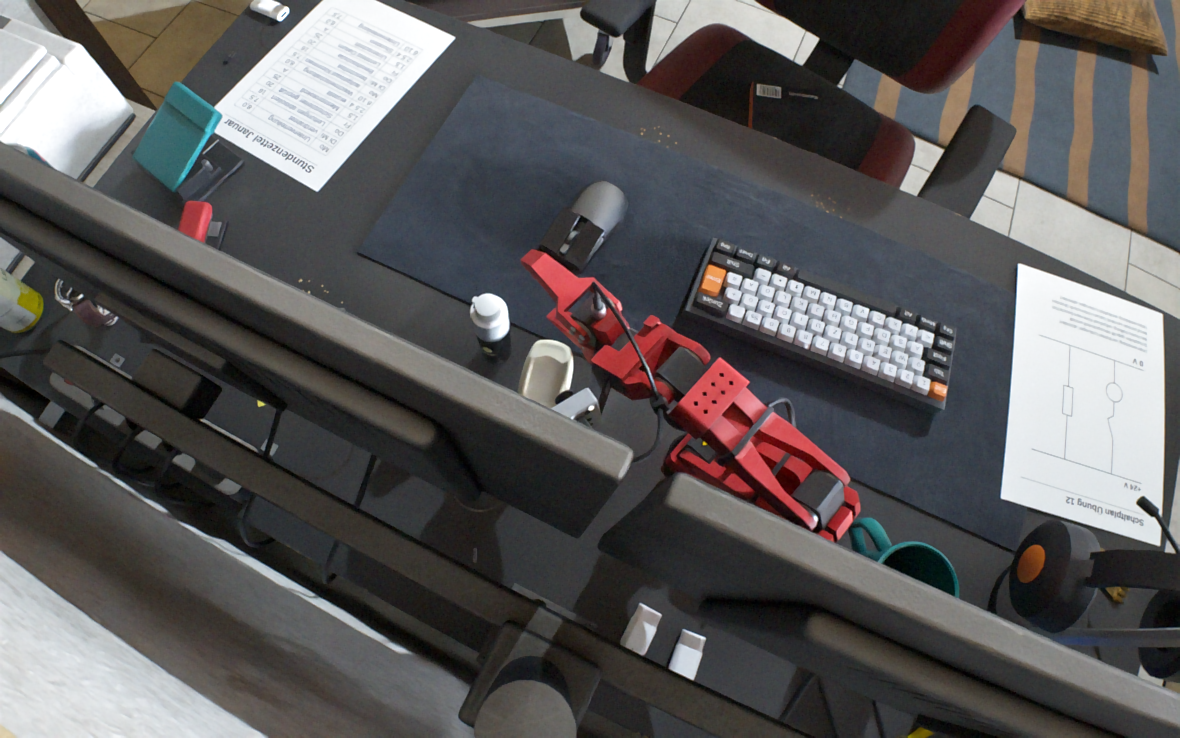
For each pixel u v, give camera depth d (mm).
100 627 293
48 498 454
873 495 686
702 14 1908
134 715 231
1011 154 1716
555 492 340
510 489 430
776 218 805
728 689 620
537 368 589
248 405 725
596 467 238
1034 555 542
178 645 329
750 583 309
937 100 1786
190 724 251
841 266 781
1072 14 1788
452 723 460
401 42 913
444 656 708
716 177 827
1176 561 424
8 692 194
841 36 1164
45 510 421
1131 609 634
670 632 640
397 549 361
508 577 660
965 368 734
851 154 1154
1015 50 1866
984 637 215
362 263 788
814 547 227
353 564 664
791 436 488
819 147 1129
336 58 904
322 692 382
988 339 746
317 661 441
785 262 783
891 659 267
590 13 1033
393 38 916
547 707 241
